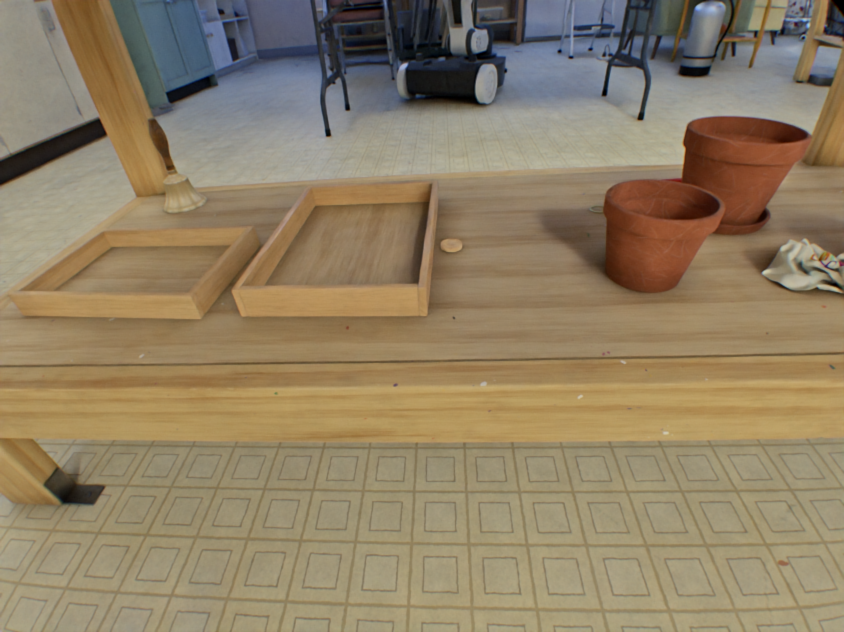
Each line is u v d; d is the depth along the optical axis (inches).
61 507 24.19
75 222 58.42
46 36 81.26
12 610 19.78
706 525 21.07
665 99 90.71
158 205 33.45
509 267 22.62
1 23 70.64
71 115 88.01
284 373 17.51
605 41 176.86
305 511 23.19
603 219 26.29
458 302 20.48
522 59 148.73
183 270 24.33
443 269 22.90
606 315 18.97
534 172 33.42
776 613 17.82
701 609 18.26
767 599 18.29
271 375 17.47
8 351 19.87
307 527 22.47
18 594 20.41
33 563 21.66
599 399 16.36
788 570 19.11
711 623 17.81
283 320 20.30
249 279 20.83
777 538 20.27
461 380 16.55
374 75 141.25
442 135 78.64
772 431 17.08
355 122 91.16
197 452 26.70
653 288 19.81
